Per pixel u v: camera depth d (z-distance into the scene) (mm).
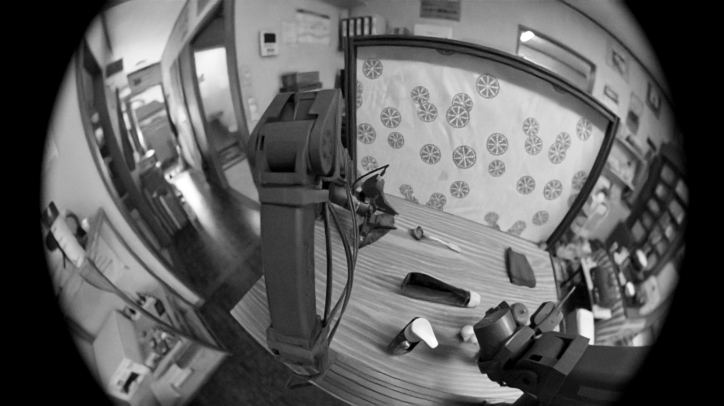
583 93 186
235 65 708
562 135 298
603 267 482
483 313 347
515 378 95
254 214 1630
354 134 629
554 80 226
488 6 739
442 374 248
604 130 189
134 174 851
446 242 539
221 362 551
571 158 306
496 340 155
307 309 183
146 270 448
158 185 1094
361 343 318
